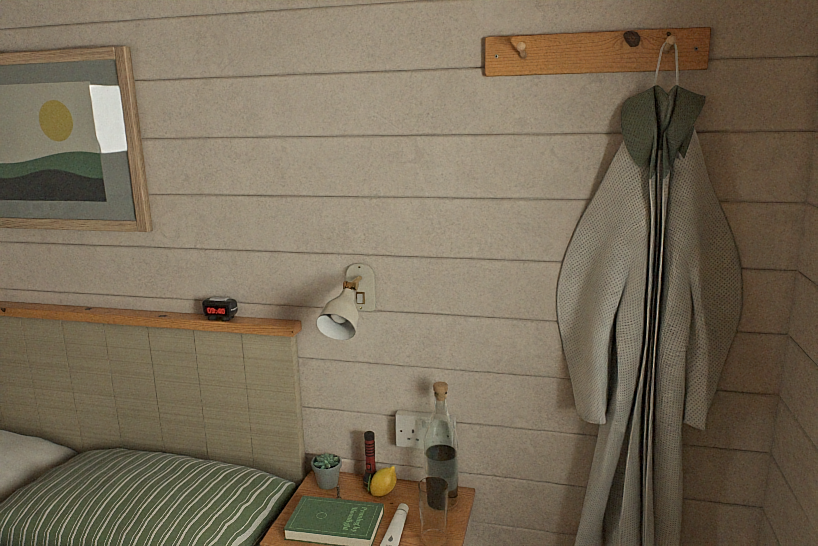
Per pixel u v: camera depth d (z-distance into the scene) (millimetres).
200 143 1581
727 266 1343
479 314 1515
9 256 1820
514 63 1334
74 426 1872
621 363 1313
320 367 1661
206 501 1495
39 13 1598
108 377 1792
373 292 1554
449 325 1541
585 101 1336
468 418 1592
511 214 1436
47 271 1800
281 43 1465
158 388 1758
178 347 1706
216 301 1636
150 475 1563
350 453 1706
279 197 1566
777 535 1358
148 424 1800
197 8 1493
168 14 1515
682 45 1249
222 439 1748
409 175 1470
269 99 1507
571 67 1309
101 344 1768
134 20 1544
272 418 1689
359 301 1559
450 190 1455
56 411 1874
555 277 1447
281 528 1496
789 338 1346
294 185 1547
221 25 1490
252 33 1476
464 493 1613
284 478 1730
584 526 1461
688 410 1321
